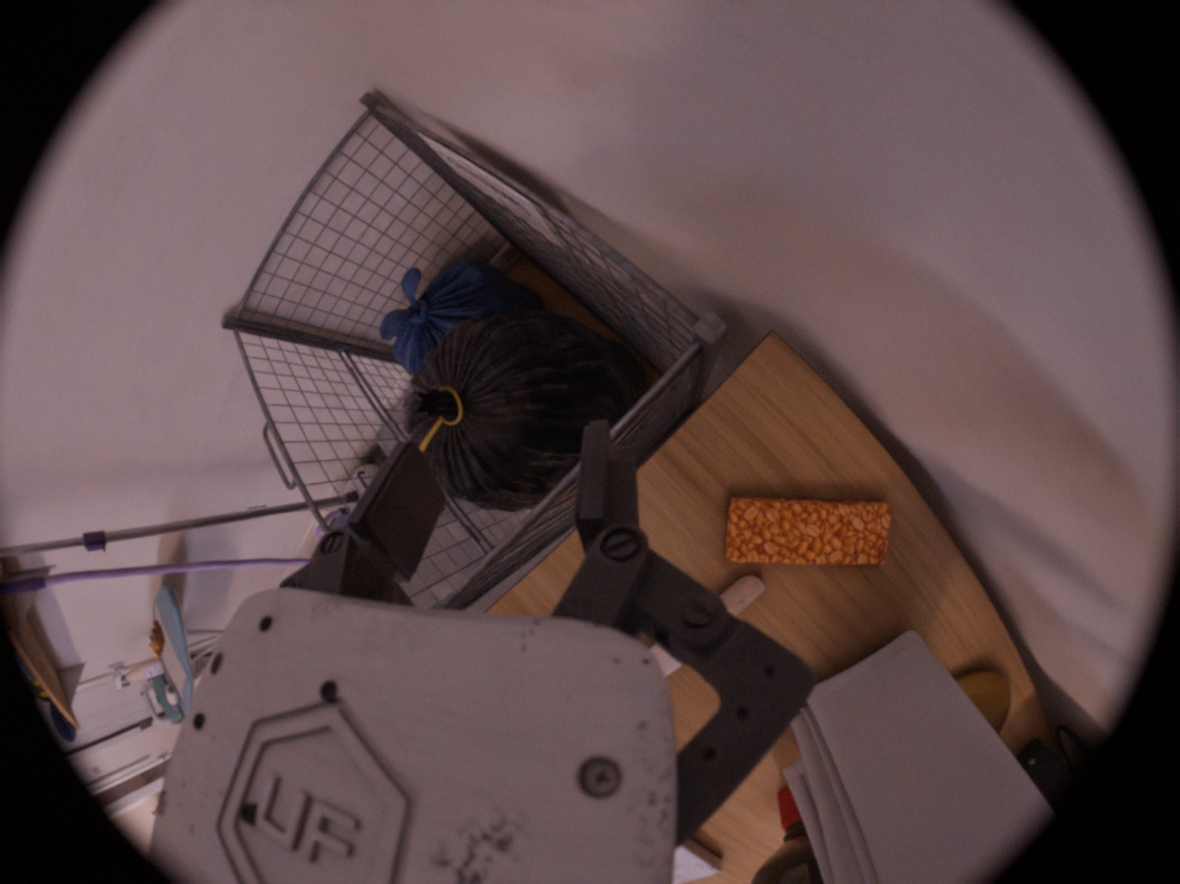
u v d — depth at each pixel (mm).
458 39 183
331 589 78
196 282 482
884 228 104
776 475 236
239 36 225
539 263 1181
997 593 196
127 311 375
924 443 192
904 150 70
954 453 164
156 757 1071
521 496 681
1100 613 70
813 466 228
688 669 250
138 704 983
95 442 419
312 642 51
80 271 246
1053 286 51
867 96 64
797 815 182
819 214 131
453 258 1042
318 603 59
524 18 128
